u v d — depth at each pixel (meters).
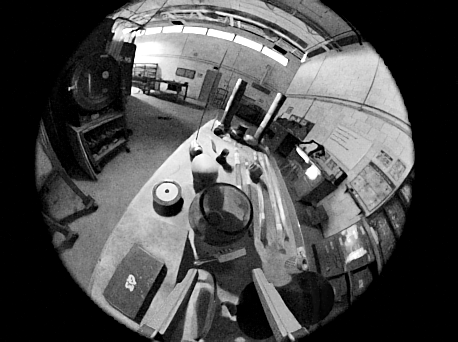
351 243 0.437
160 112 2.400
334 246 0.626
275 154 3.182
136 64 3.772
